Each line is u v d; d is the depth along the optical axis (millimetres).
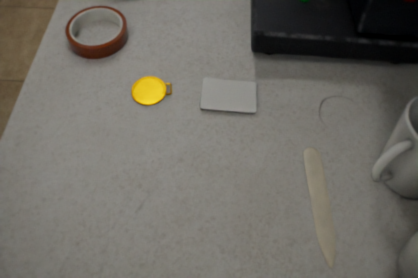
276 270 433
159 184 487
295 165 508
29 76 578
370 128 544
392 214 474
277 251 445
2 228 448
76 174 491
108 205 469
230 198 479
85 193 477
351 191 489
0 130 1506
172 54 611
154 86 570
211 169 501
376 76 599
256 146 522
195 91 571
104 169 496
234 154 514
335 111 559
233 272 430
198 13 666
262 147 521
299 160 512
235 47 623
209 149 517
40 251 435
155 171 497
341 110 560
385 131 542
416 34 564
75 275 423
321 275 431
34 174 488
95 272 425
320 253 445
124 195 477
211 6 677
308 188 488
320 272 433
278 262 438
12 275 420
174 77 584
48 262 429
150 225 457
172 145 519
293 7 603
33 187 479
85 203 469
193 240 449
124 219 460
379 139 534
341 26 583
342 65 610
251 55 615
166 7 672
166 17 658
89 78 579
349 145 527
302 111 557
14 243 439
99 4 672
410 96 579
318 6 607
